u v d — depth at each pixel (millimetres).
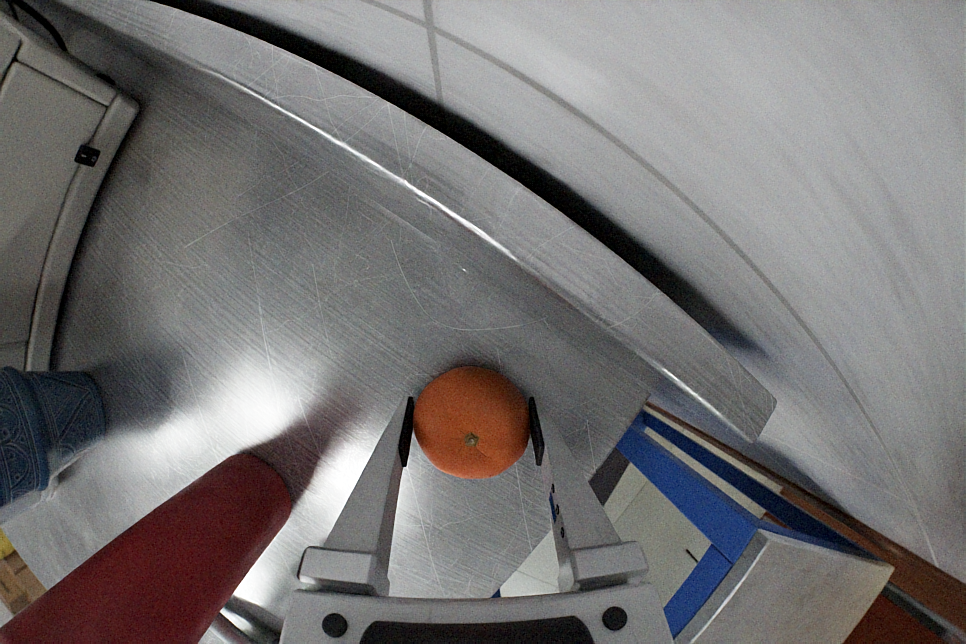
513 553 185
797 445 192
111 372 152
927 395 51
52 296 126
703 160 58
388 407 171
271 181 155
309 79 80
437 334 170
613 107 60
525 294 138
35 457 83
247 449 166
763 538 189
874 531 218
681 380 99
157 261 151
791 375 112
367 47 85
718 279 95
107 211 142
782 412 158
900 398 62
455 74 80
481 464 140
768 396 103
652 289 95
